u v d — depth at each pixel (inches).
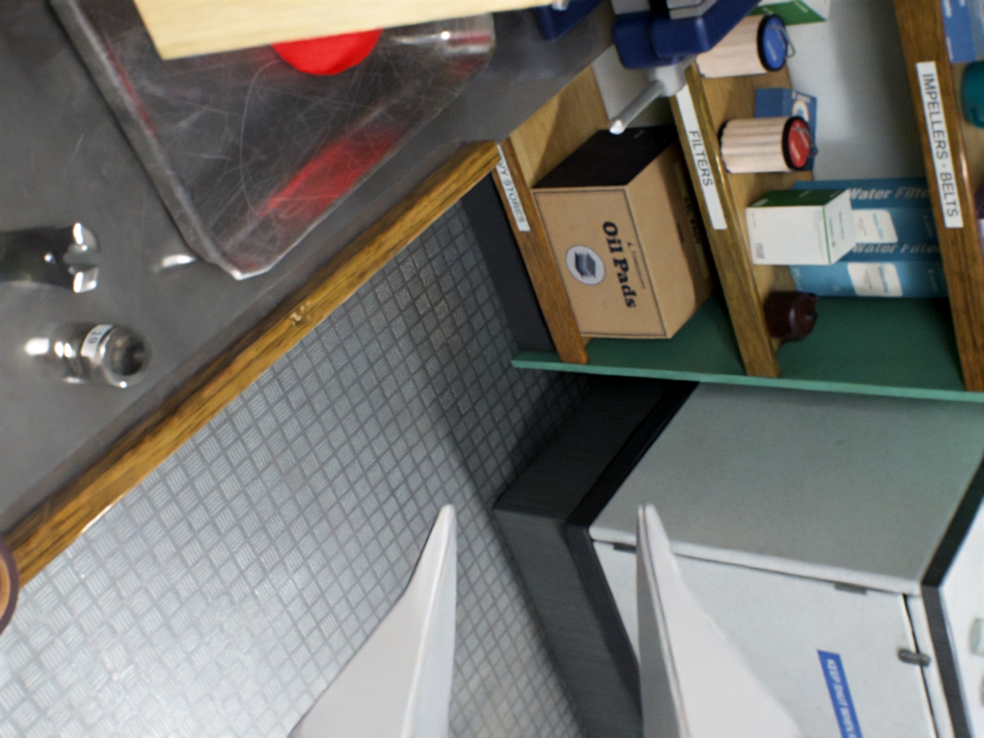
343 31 13.56
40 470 27.60
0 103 26.38
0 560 20.47
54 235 26.65
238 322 31.51
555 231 89.41
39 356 27.42
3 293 26.69
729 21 39.10
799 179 86.94
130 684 72.43
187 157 29.98
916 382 78.01
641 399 101.80
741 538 82.37
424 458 90.29
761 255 82.00
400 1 12.85
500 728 98.94
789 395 93.54
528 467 99.19
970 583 80.78
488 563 96.54
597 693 103.46
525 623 100.57
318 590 83.19
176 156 29.74
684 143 76.31
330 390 82.91
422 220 34.86
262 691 80.04
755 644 85.67
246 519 78.19
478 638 96.18
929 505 79.12
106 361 27.13
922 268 80.76
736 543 82.13
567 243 89.41
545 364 95.07
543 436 100.86
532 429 99.71
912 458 83.28
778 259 81.37
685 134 75.89
